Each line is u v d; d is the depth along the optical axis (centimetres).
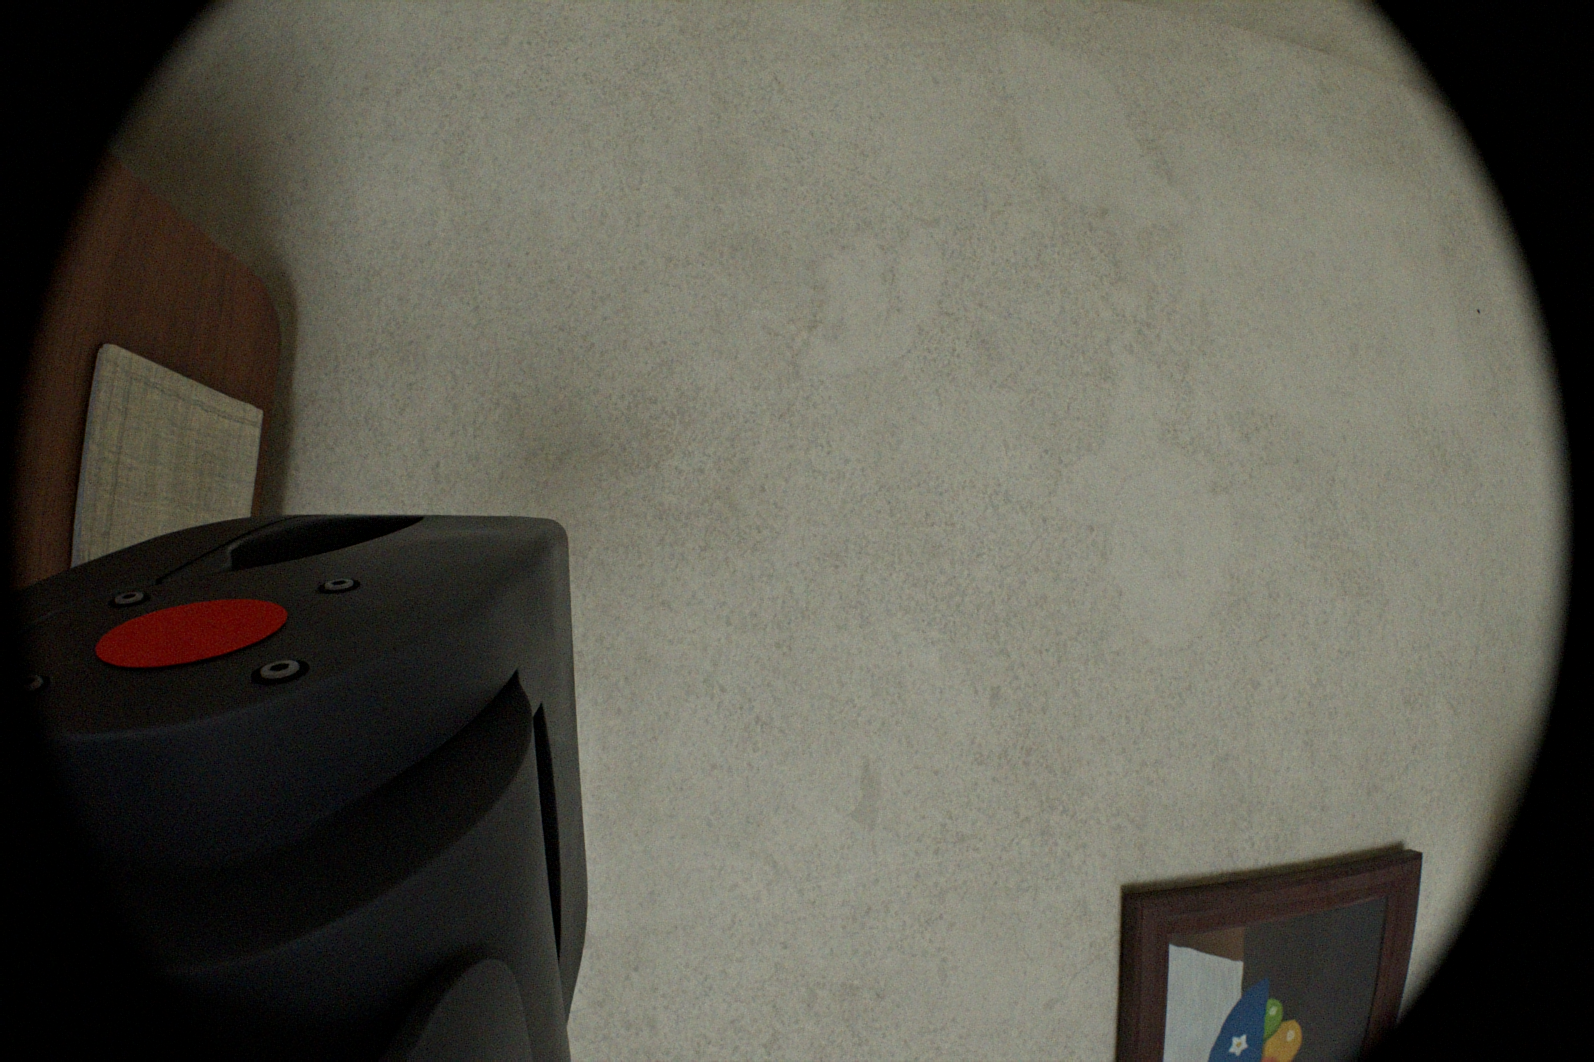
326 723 5.3
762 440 52.9
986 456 54.3
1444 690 55.1
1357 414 58.1
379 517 12.2
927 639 51.8
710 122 56.5
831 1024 47.2
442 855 5.3
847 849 49.2
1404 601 55.9
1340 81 64.4
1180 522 54.9
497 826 6.0
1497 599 57.0
